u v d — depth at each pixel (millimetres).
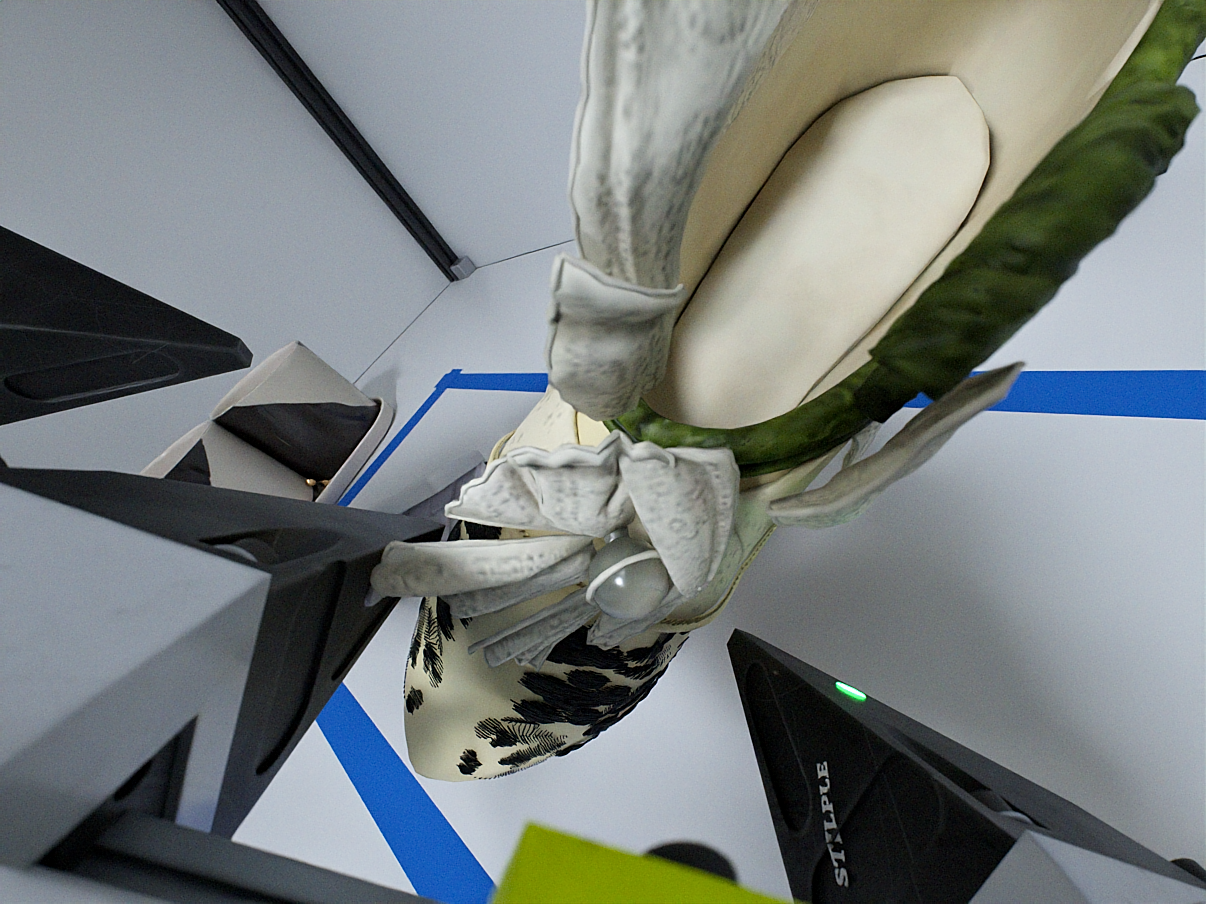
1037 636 140
